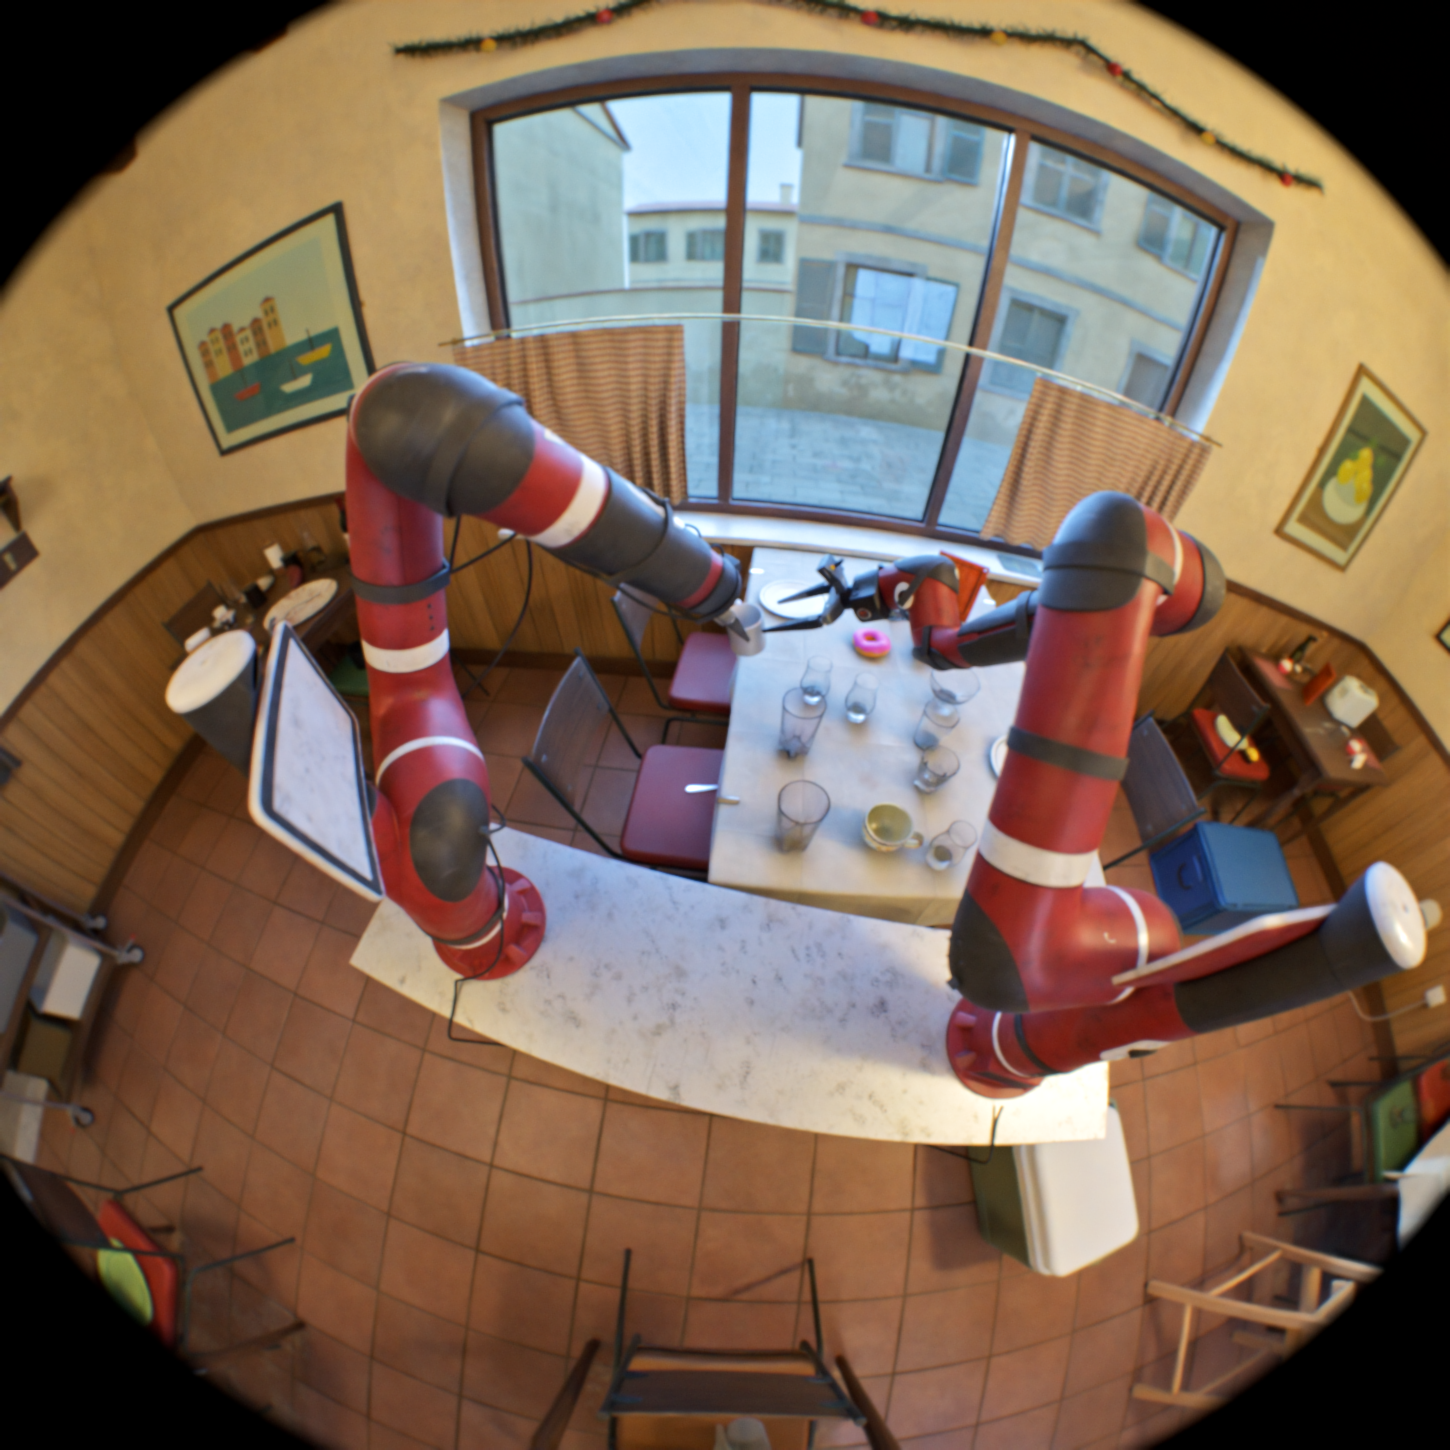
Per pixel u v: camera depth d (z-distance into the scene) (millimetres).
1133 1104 954
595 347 1038
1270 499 996
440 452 232
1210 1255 470
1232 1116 815
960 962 381
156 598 1338
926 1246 760
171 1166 514
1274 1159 627
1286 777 1806
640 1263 742
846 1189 903
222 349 835
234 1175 610
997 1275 656
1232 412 837
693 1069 565
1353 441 659
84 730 1007
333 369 1022
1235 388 773
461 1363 411
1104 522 279
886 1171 932
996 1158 804
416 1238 680
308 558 1605
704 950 687
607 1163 940
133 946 952
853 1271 727
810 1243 795
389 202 618
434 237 744
